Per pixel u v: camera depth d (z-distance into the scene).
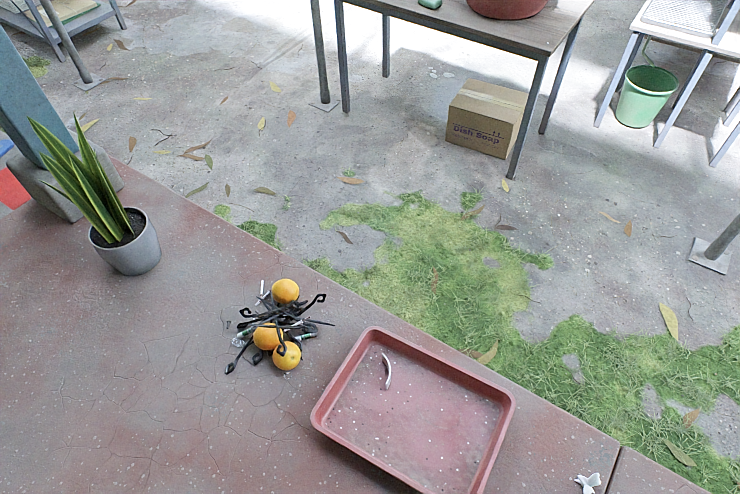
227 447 1.017
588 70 2.624
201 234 1.385
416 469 0.981
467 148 2.238
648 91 2.120
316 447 1.015
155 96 2.534
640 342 1.614
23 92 1.187
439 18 1.743
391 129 2.333
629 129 2.306
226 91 2.552
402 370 1.114
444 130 2.322
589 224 1.939
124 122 2.400
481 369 1.117
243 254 1.337
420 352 1.099
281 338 1.097
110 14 2.861
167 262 1.324
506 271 1.802
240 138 2.308
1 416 1.066
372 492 0.959
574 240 1.889
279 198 2.056
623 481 0.965
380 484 0.968
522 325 1.660
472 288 1.736
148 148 2.274
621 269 1.800
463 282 1.774
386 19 2.351
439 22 1.753
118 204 1.200
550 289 1.749
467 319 1.677
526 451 1.003
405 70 2.649
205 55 2.778
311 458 1.001
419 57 2.729
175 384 1.106
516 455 0.999
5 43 1.112
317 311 1.220
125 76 2.656
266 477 0.980
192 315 1.219
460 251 1.861
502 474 0.976
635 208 1.989
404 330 1.183
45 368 1.135
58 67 2.724
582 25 2.926
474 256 1.840
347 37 2.879
